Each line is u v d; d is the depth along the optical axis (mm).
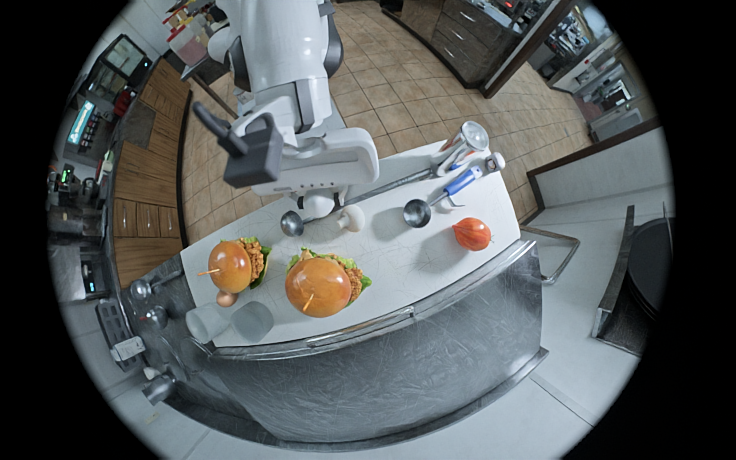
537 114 1395
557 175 899
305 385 221
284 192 238
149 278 303
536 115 1389
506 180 1275
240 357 233
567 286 330
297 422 203
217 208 1252
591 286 218
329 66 194
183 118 1314
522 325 228
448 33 995
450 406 208
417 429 194
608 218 312
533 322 227
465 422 166
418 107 1342
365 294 299
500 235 309
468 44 906
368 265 304
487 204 316
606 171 367
